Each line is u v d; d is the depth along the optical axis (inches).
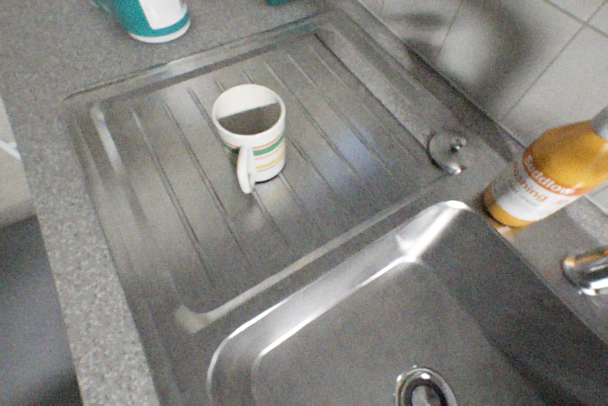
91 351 12.28
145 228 14.80
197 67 20.08
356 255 14.69
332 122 18.80
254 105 15.57
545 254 15.13
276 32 22.19
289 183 16.50
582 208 16.60
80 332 12.57
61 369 42.52
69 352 43.45
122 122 17.93
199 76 20.06
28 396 41.13
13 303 46.12
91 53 20.23
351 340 19.05
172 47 20.99
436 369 18.57
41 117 17.56
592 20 13.69
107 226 14.56
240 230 15.14
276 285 13.72
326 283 15.40
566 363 15.55
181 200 15.75
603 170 11.53
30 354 43.23
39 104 17.99
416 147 18.21
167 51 20.78
